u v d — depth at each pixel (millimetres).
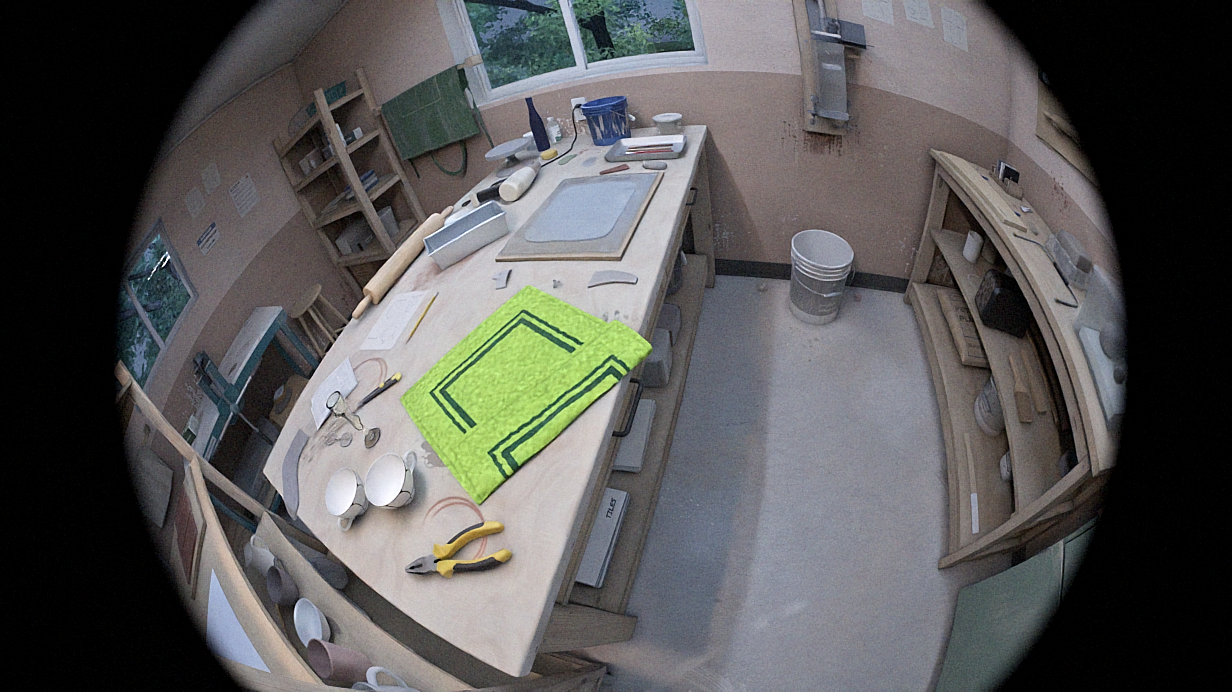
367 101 1485
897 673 586
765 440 1366
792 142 1340
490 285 859
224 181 1066
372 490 494
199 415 1011
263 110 1146
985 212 695
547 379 623
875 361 1462
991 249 998
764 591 997
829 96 965
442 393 652
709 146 1491
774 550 1084
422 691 331
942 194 1096
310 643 281
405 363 744
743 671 818
